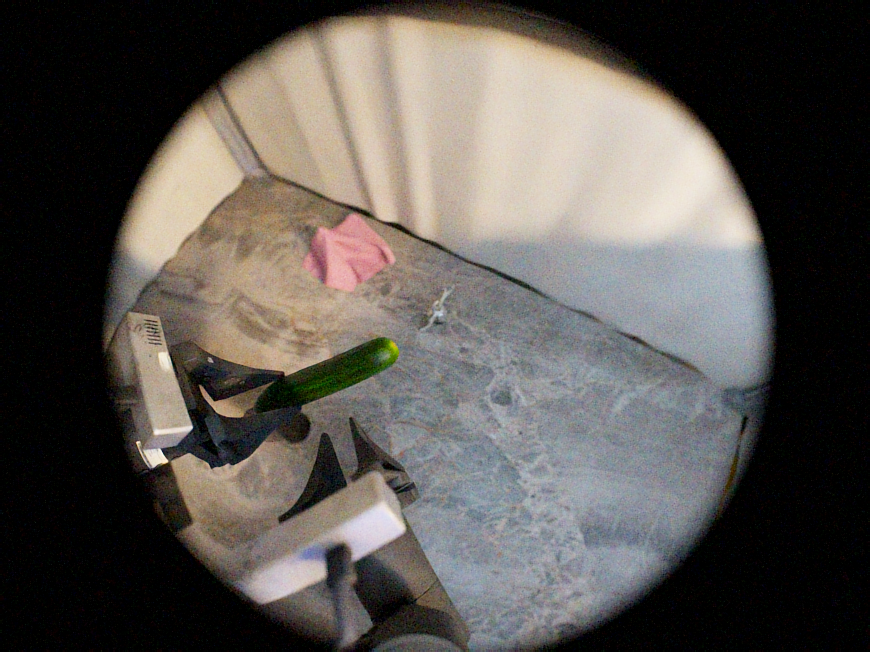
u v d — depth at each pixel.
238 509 0.533
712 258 0.394
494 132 0.423
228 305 0.701
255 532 0.518
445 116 0.442
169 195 0.676
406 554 0.190
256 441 0.285
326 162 0.690
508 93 0.363
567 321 0.680
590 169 0.400
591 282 0.586
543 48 0.294
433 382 0.629
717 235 0.360
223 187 0.819
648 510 0.528
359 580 0.179
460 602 0.478
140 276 0.697
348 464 0.570
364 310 0.693
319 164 0.704
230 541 0.508
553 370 0.637
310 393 0.298
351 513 0.129
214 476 0.555
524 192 0.498
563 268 0.596
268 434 0.293
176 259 0.759
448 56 0.355
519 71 0.331
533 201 0.505
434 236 0.747
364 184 0.695
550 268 0.622
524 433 0.590
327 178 0.743
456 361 0.646
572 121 0.357
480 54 0.331
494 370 0.638
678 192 0.351
